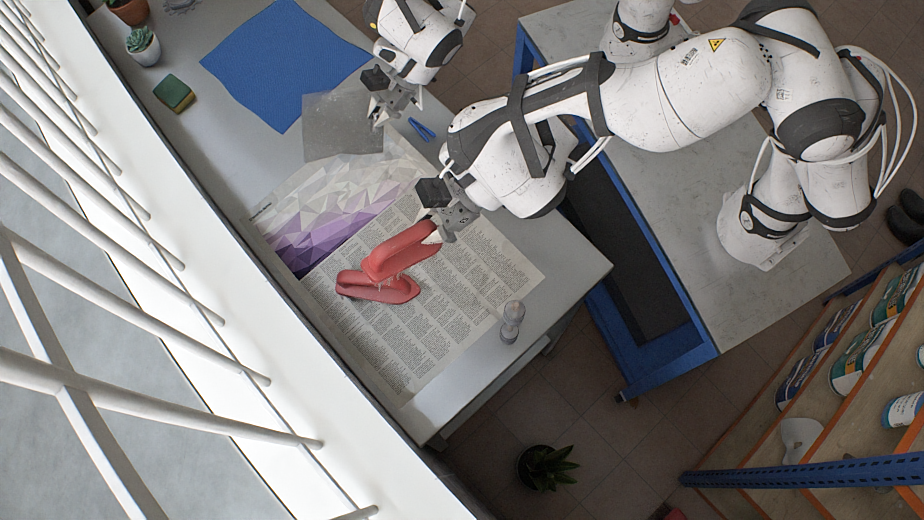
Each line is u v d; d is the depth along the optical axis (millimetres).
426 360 1161
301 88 1359
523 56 1493
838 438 1150
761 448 1481
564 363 2010
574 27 1392
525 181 814
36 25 1150
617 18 1237
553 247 1234
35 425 1969
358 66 1376
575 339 2036
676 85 630
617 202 1846
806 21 610
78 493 1893
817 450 1144
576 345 2030
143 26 1441
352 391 895
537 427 1943
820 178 836
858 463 924
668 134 667
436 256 1228
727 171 1270
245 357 910
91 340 2084
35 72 830
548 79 733
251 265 958
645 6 1149
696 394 1973
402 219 1253
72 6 1254
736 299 1177
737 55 587
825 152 608
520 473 1783
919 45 2509
